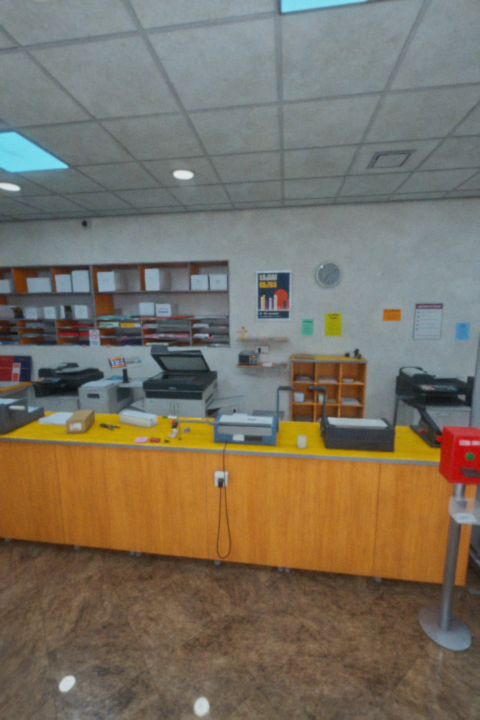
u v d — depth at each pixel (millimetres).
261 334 4209
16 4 1287
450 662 1640
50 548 2443
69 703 1484
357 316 4003
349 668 1617
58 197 3526
